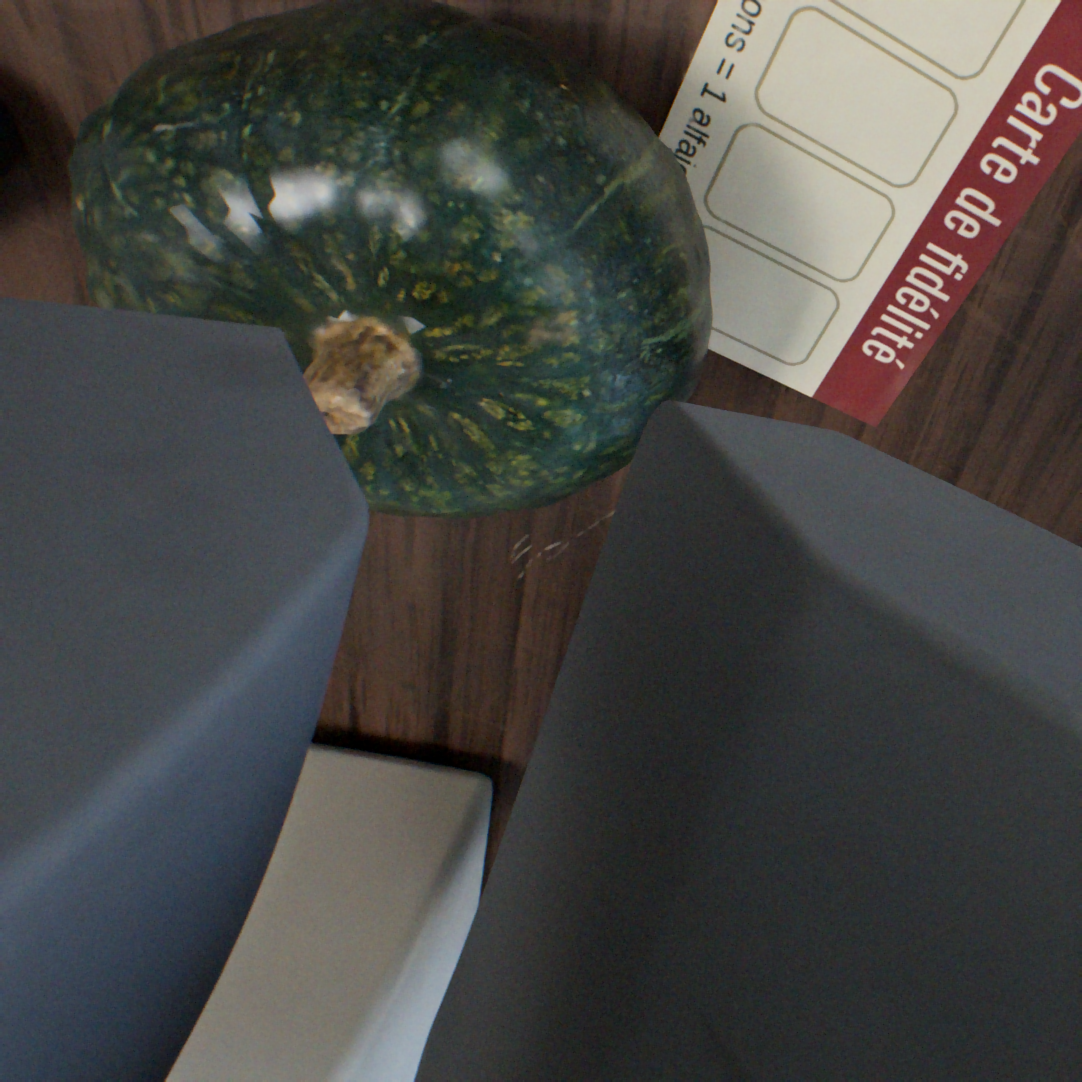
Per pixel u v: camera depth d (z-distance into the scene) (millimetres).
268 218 102
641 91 142
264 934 195
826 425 177
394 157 102
